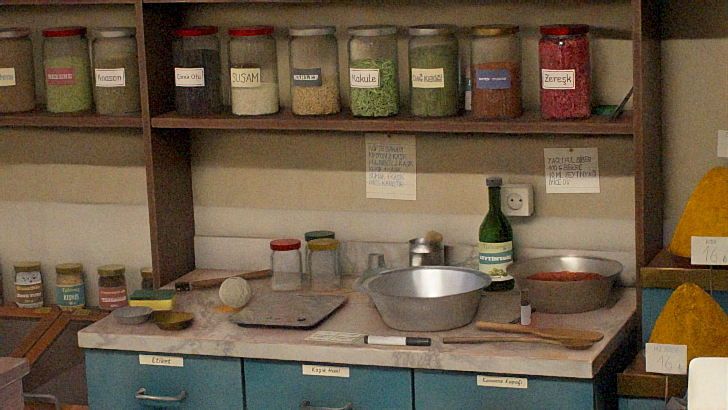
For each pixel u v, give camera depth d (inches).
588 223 159.90
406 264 165.58
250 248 170.64
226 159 170.31
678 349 136.57
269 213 170.23
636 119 148.39
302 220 169.22
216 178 171.05
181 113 165.60
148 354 151.08
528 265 156.94
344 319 152.31
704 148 154.81
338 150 166.29
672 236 151.89
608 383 142.65
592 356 138.47
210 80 163.37
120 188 174.74
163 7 165.44
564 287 149.49
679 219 156.74
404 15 161.63
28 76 170.21
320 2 164.09
